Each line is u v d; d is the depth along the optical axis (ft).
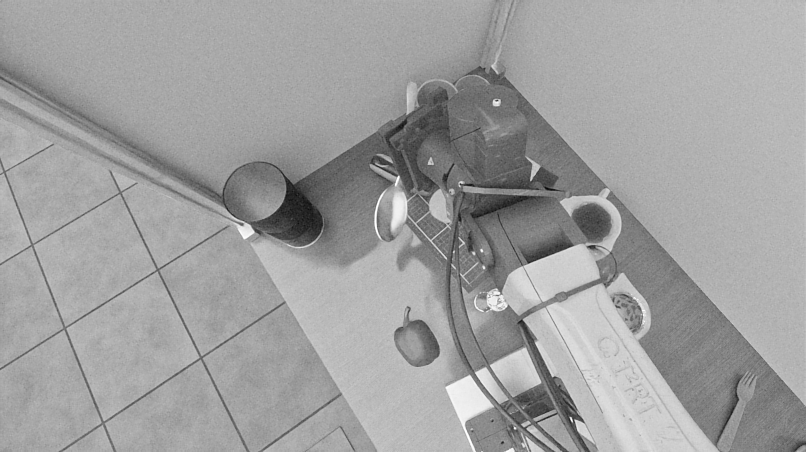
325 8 1.359
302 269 2.168
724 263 1.845
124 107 1.191
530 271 0.769
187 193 1.613
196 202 1.725
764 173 1.408
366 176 2.323
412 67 2.043
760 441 1.893
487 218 0.869
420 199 2.269
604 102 1.892
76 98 1.072
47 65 0.955
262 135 1.738
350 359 2.030
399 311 2.097
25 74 0.940
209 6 1.093
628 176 2.068
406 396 1.976
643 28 1.477
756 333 1.936
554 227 0.822
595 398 0.645
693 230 1.893
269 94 1.547
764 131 1.319
